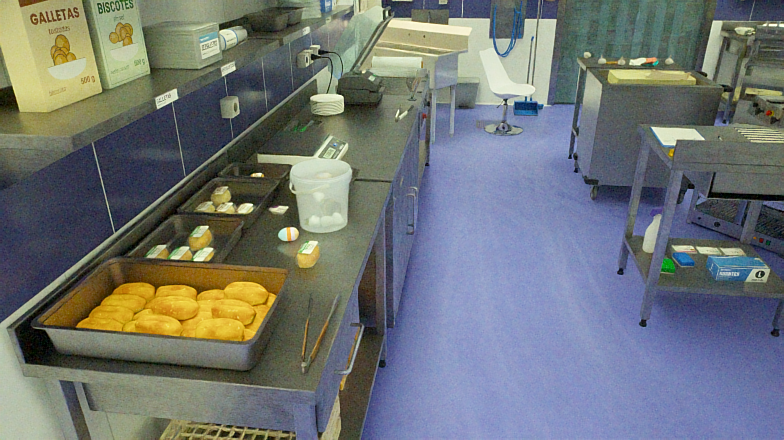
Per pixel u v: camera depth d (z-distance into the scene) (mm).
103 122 1112
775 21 6188
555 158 5180
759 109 3407
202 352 1242
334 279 1613
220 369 1270
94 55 1335
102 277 1492
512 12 6513
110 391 1391
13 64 1134
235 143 2425
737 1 6156
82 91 1269
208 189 2090
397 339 2800
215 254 1616
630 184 4138
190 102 2068
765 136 2779
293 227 1821
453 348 2735
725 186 2602
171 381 1250
